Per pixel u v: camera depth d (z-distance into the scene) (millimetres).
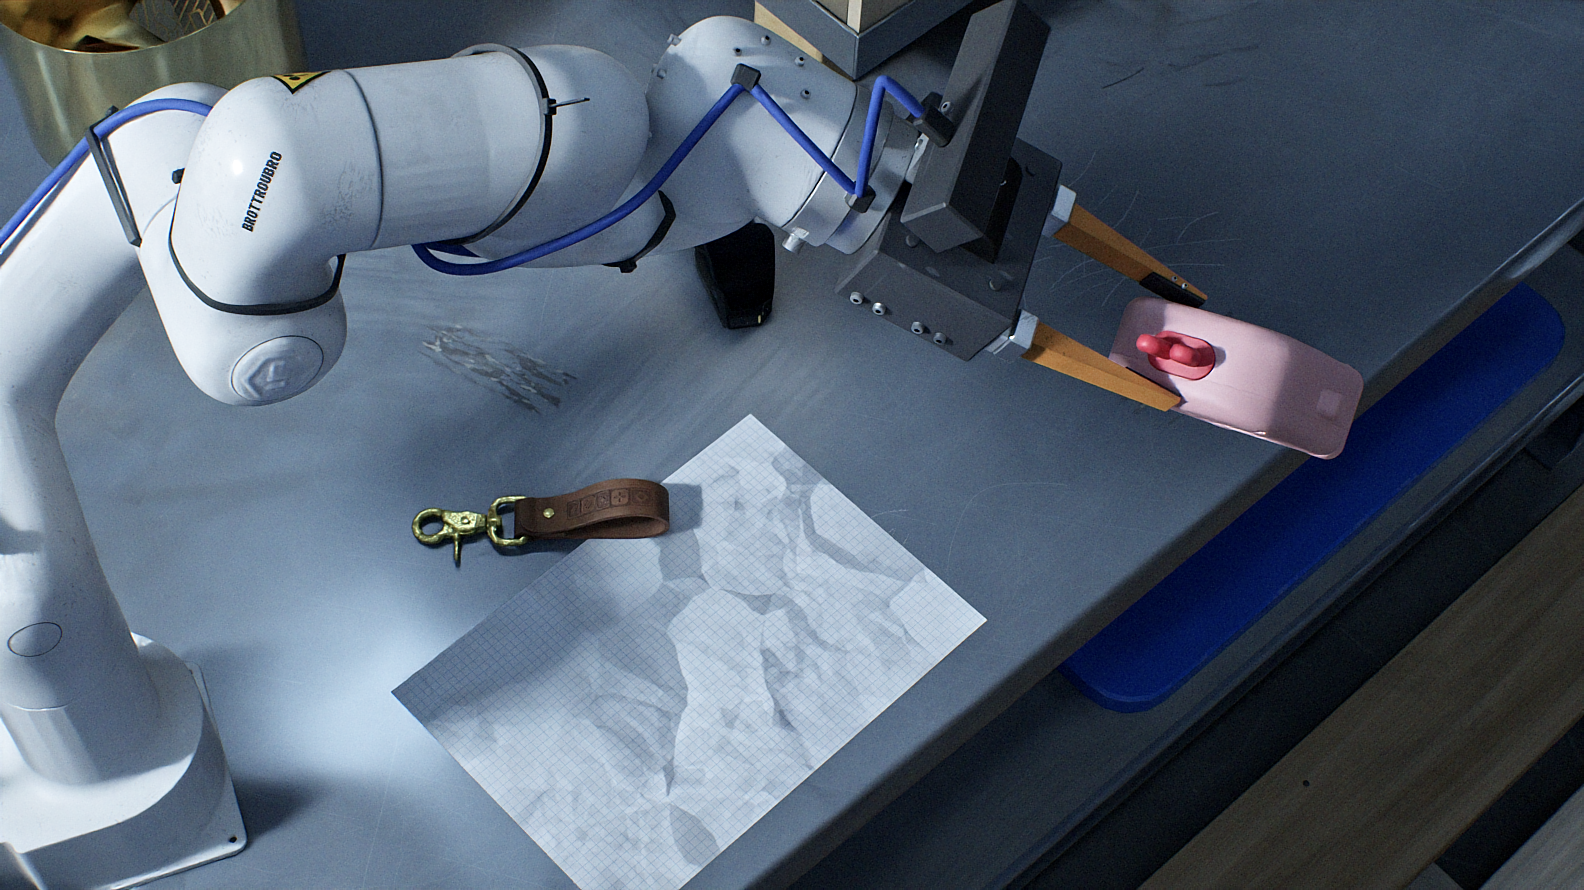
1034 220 1065
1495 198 1566
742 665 1340
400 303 1489
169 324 987
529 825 1278
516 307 1489
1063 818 1745
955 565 1384
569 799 1288
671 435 1434
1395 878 1782
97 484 1402
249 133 908
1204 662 1813
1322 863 1788
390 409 1440
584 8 1649
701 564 1379
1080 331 1490
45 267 1069
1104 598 1375
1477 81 1631
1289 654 1885
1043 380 1466
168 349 1463
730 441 1432
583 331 1479
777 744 1311
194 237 936
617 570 1376
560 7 1649
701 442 1432
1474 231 1548
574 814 1282
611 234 1056
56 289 1079
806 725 1318
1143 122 1598
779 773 1300
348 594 1362
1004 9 1011
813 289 1504
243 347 969
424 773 1295
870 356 1474
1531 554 1960
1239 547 1869
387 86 940
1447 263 1531
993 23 1011
